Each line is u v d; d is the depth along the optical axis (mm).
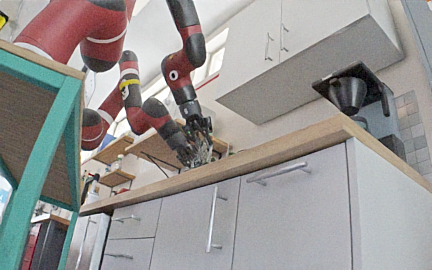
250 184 762
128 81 1392
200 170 875
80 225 1405
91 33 706
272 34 1566
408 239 636
